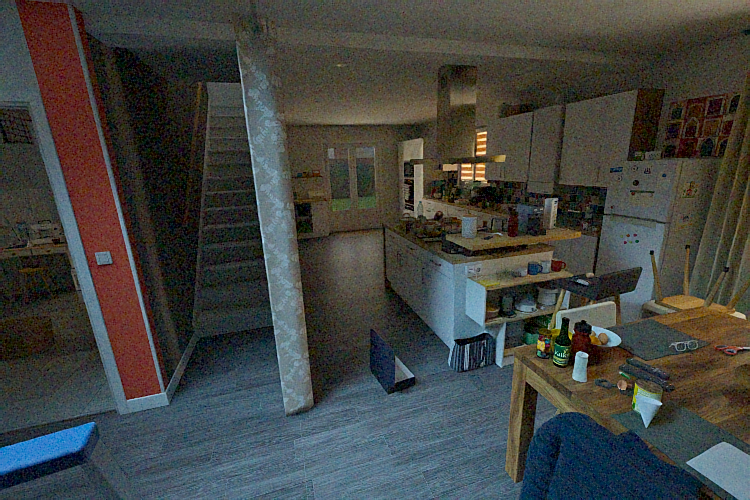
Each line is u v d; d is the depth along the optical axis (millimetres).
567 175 3834
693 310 1916
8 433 2188
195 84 4641
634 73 3340
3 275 4350
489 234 2615
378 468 1838
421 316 3554
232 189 4633
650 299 2850
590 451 1005
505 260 2744
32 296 4669
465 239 2482
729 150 2541
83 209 1982
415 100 4910
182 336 2901
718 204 2664
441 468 1823
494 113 5478
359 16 2033
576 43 2677
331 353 2974
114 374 2245
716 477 928
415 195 7520
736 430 1088
